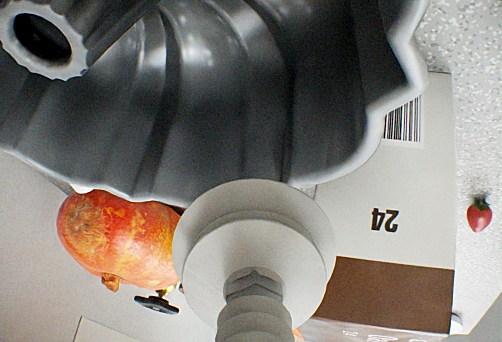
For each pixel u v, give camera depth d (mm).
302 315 102
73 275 594
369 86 136
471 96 239
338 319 170
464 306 620
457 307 632
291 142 193
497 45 200
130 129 253
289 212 105
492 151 278
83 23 127
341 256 184
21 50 140
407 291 171
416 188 195
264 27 226
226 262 95
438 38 209
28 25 149
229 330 77
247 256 94
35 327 515
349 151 162
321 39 201
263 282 90
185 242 108
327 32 197
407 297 169
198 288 98
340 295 175
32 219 520
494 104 239
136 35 246
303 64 206
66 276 580
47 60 146
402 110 219
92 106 258
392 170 202
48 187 547
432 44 214
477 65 217
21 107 233
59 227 454
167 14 224
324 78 194
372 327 166
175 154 244
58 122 246
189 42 244
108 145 247
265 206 104
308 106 195
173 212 483
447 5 189
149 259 441
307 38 206
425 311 165
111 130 252
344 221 193
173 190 237
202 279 97
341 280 179
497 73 217
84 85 258
